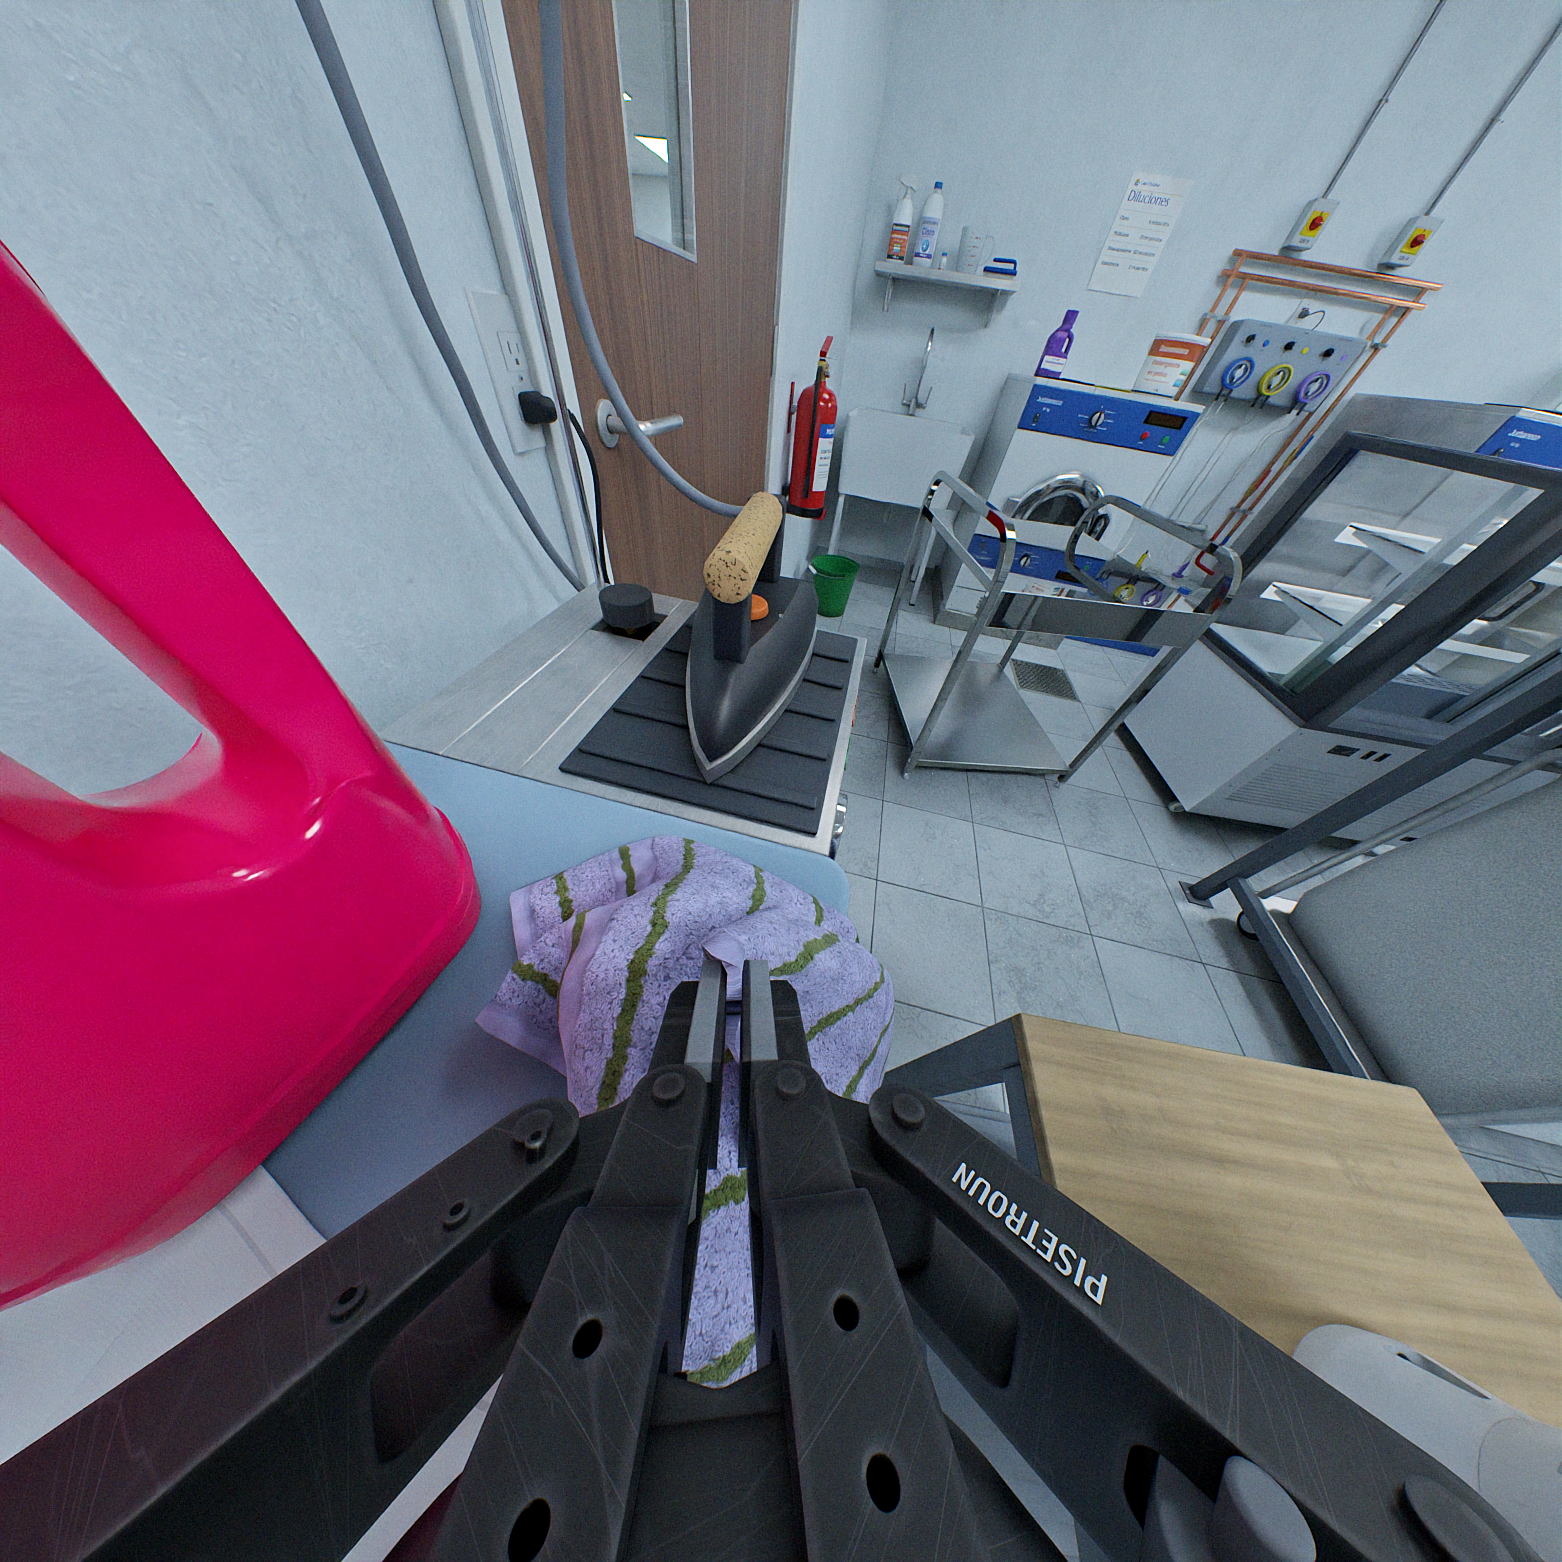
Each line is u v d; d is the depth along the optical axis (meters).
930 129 1.733
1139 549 2.611
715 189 0.671
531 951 0.155
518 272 0.374
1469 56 1.360
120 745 0.230
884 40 1.496
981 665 1.997
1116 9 1.462
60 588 0.078
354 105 0.209
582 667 0.370
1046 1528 0.480
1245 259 1.777
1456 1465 0.178
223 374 0.234
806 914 0.185
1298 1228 0.279
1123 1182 0.288
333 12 0.236
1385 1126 0.326
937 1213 0.053
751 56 0.675
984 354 2.171
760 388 1.101
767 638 0.307
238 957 0.103
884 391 2.364
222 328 0.229
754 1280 0.057
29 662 0.196
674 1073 0.067
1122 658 2.466
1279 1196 0.290
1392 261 1.655
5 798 0.072
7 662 0.191
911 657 1.975
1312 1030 0.951
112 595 0.079
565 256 0.275
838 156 1.288
